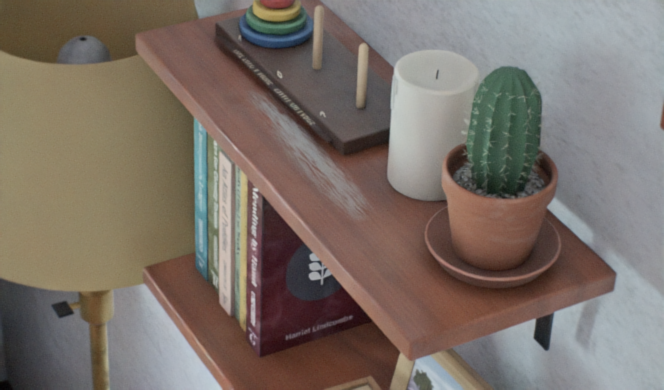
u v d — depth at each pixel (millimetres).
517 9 1404
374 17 1629
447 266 1300
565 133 1387
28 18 1942
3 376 3380
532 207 1268
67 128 1734
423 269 1319
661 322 1330
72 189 1759
